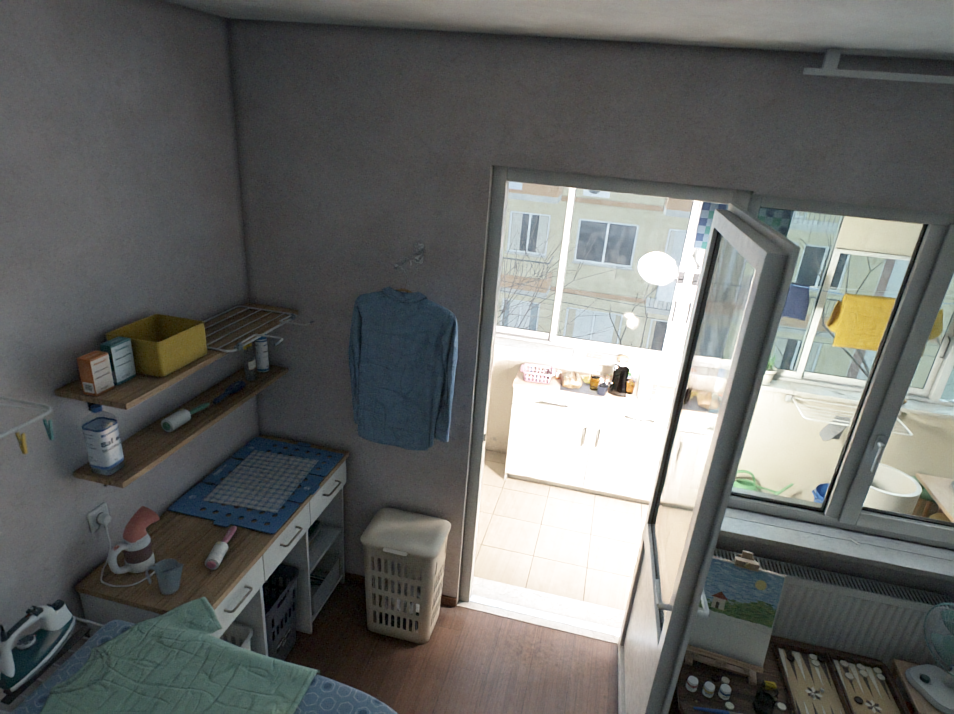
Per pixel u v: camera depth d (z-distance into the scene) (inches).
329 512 128.30
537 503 168.81
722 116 85.84
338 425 121.19
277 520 100.18
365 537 114.67
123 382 79.97
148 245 88.31
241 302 112.98
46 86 69.35
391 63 93.51
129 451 87.13
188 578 87.25
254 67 98.64
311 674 73.35
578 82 88.48
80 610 86.89
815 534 105.86
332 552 132.36
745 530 105.38
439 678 114.52
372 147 99.00
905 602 101.54
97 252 79.83
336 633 122.34
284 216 107.14
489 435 191.25
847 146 83.69
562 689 114.36
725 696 93.35
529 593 136.50
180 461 103.21
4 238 67.44
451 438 116.15
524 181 96.94
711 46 82.81
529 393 165.47
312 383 118.90
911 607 101.62
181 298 96.94
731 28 67.26
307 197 104.82
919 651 104.35
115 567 84.71
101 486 86.98
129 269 85.57
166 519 98.76
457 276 103.80
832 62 76.01
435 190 99.21
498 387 184.29
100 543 88.55
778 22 61.45
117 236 82.59
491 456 190.03
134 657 74.00
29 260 70.74
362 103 96.77
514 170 96.67
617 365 160.17
